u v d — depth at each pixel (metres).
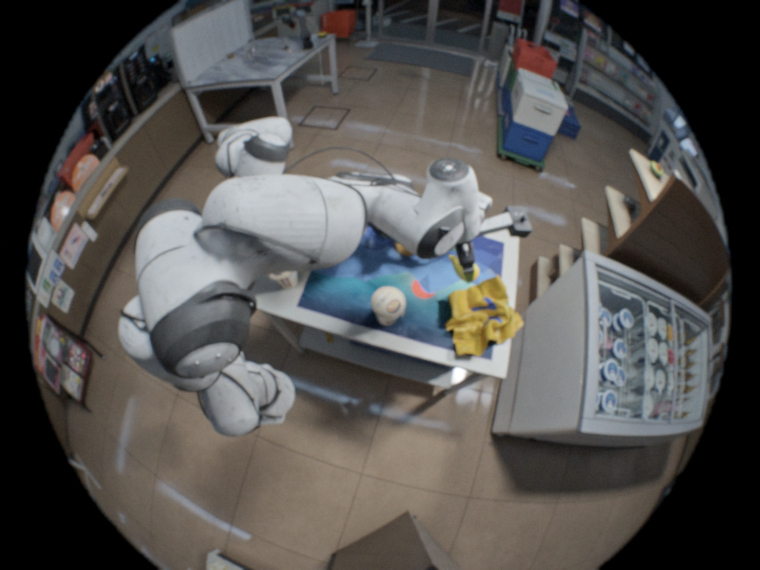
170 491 1.232
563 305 1.063
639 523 0.937
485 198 0.593
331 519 1.266
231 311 0.251
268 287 0.999
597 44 2.240
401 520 1.192
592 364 0.782
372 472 1.388
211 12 1.456
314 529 1.234
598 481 1.282
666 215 0.697
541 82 1.840
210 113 2.421
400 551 0.849
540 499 1.283
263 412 0.740
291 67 1.834
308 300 0.980
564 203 2.215
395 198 0.510
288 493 1.318
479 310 0.958
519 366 1.366
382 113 2.656
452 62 3.378
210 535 1.139
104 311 1.714
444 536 1.223
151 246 0.246
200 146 2.494
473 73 3.246
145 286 0.235
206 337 0.232
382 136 2.481
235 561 1.059
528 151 2.209
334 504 1.305
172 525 1.114
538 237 2.040
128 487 1.165
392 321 0.908
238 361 0.540
